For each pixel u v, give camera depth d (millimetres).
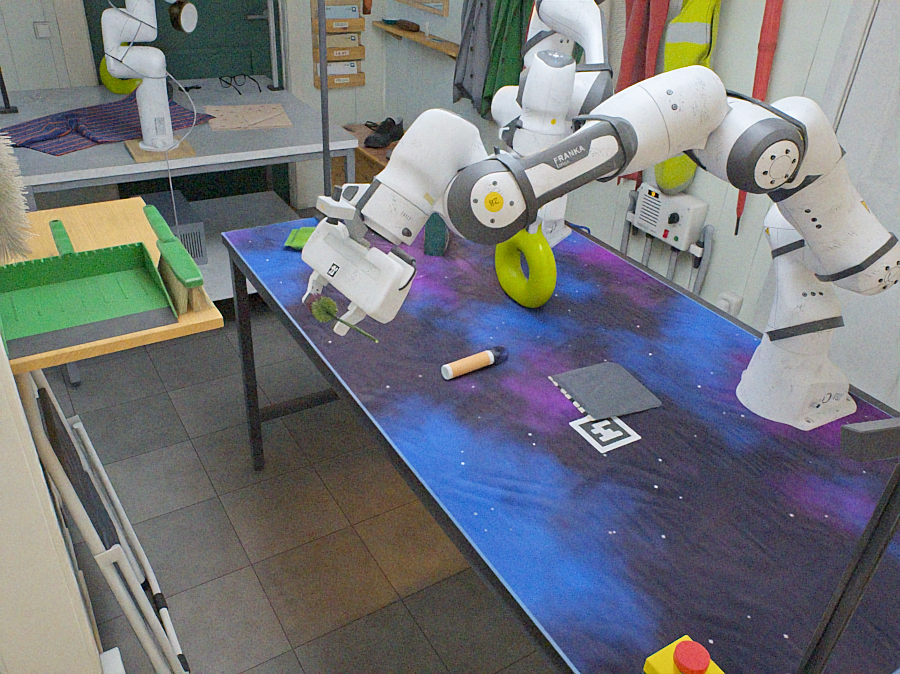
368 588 1982
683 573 1058
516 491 1181
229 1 3518
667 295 1786
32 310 1097
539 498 1170
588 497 1179
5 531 975
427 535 2153
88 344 1036
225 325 3065
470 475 1206
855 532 1147
